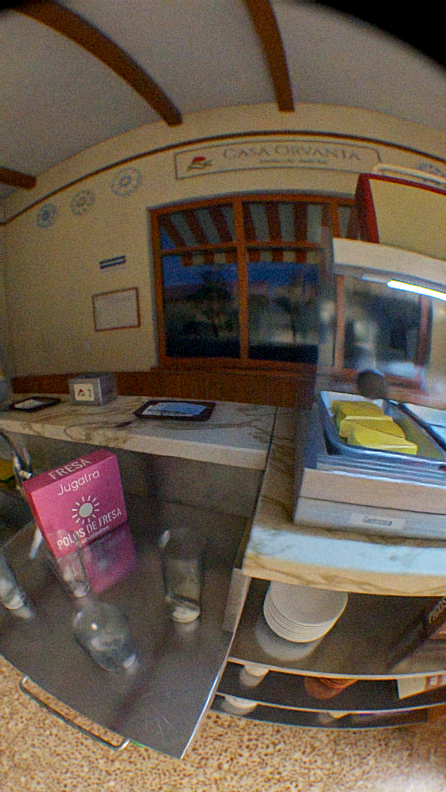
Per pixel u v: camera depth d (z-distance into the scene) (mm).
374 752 341
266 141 928
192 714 228
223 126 952
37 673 271
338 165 838
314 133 747
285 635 395
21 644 313
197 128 1016
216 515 609
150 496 690
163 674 286
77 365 2330
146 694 258
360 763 324
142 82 541
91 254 1813
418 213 129
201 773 470
